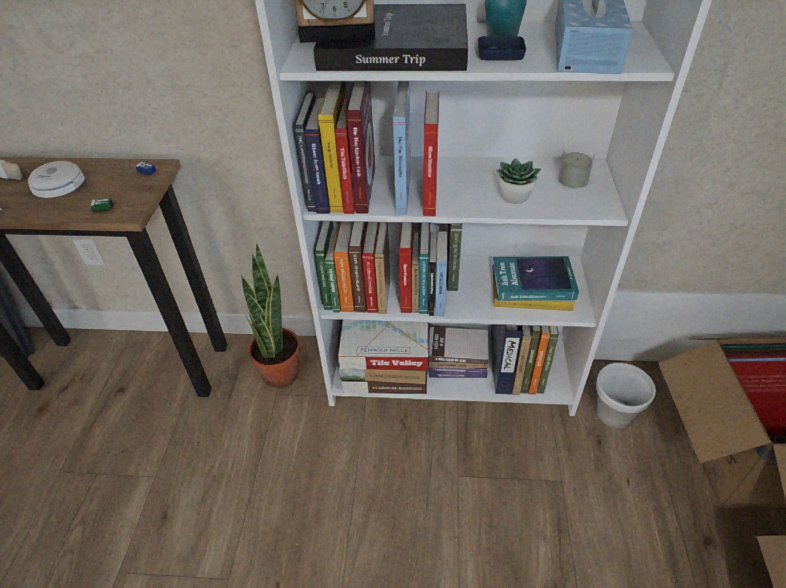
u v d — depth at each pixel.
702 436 1.515
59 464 1.808
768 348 1.657
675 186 1.624
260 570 1.562
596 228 1.623
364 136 1.293
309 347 2.120
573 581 1.519
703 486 1.695
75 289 2.087
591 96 1.433
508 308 1.648
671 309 1.914
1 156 1.708
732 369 1.572
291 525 1.648
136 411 1.941
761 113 1.460
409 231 1.530
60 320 2.193
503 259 1.696
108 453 1.831
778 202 1.637
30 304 2.002
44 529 1.661
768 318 1.904
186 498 1.715
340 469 1.768
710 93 1.434
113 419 1.921
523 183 1.386
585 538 1.598
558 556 1.565
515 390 1.832
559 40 1.146
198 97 1.534
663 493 1.683
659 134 1.180
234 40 1.422
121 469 1.789
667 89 1.144
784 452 1.399
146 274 1.578
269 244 1.875
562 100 1.446
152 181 1.550
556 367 1.926
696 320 1.928
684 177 1.602
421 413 1.903
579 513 1.648
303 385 1.998
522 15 1.216
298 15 1.118
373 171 1.500
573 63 1.110
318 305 1.624
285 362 1.887
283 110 1.204
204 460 1.803
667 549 1.570
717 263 1.805
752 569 1.527
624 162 1.395
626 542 1.587
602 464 1.754
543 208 1.397
